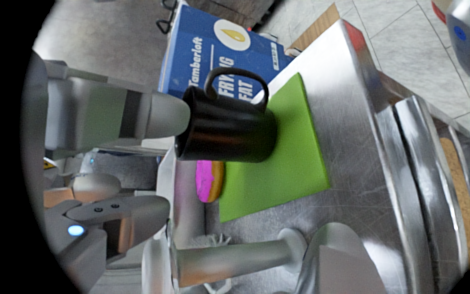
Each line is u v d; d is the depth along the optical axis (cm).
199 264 15.0
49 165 13.4
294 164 22.6
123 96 6.9
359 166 16.7
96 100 5.6
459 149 39.0
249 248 18.0
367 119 16.7
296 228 21.5
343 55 19.7
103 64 178.0
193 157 21.8
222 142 21.9
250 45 59.8
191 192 44.0
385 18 108.7
